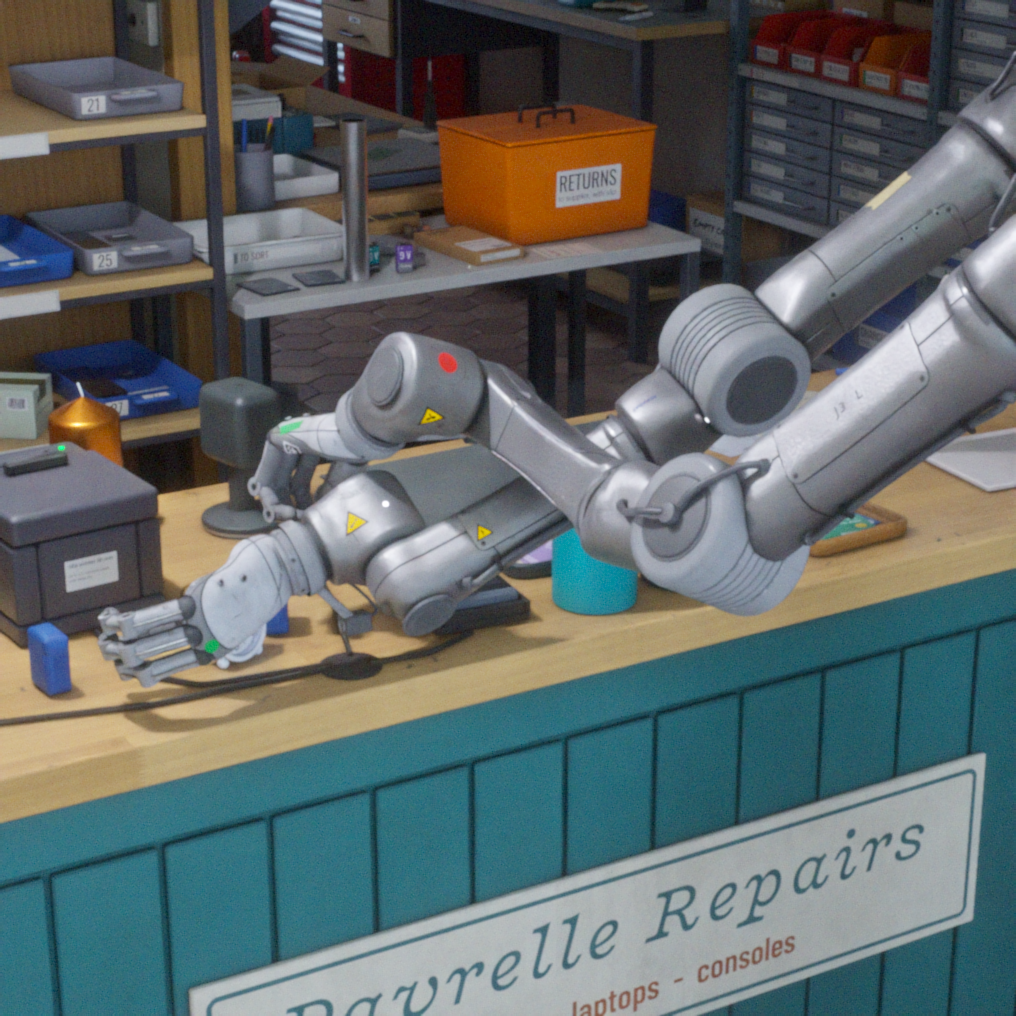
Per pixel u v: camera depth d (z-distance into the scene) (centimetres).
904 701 233.8
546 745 211.4
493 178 380.6
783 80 579.3
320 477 247.3
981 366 151.7
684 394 192.0
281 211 385.7
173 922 195.8
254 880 198.8
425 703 200.0
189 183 380.6
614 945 221.8
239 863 197.5
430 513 236.3
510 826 211.8
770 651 221.2
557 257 375.9
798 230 585.2
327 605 214.1
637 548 167.4
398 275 365.0
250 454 227.2
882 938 241.4
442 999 212.6
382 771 201.6
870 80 555.0
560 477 180.0
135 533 207.4
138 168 394.4
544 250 380.1
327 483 201.2
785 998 237.8
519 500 192.3
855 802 233.2
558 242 385.7
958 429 156.1
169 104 338.6
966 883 245.7
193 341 389.6
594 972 221.5
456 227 387.3
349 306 674.8
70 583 204.9
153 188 390.1
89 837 188.2
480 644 205.6
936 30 526.9
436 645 205.4
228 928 198.9
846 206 570.0
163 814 191.2
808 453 159.8
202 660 188.2
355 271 360.8
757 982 233.6
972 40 520.1
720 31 599.7
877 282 191.8
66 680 194.5
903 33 577.1
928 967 248.0
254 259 365.6
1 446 338.7
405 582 189.9
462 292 689.8
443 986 212.2
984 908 249.8
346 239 359.6
